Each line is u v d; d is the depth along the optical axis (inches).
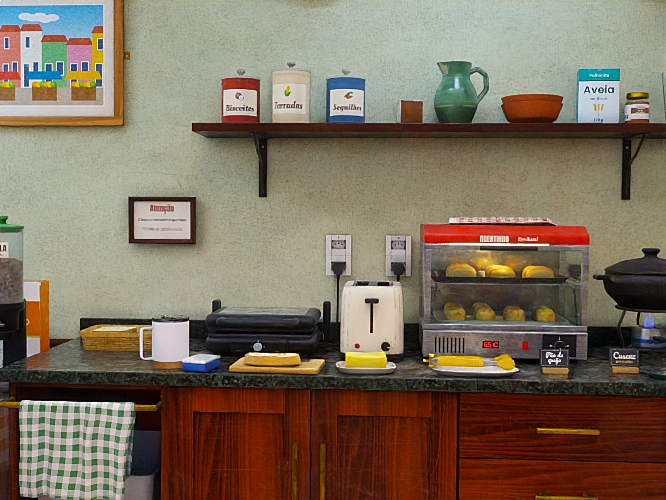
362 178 100.01
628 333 96.83
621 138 97.47
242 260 101.32
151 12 100.89
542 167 98.60
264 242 101.06
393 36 99.14
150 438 97.68
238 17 100.23
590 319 98.91
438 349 85.45
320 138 100.15
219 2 100.31
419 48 98.99
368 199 100.06
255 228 101.07
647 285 83.65
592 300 98.81
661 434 76.44
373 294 85.83
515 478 77.45
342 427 78.63
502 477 77.53
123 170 101.84
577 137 96.69
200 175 101.25
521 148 98.67
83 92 101.46
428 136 96.96
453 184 99.34
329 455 78.49
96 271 102.53
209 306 101.79
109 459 78.30
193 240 100.48
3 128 102.60
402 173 99.68
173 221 100.95
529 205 98.86
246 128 92.77
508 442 77.37
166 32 100.86
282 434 79.03
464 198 99.32
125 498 81.49
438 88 94.41
